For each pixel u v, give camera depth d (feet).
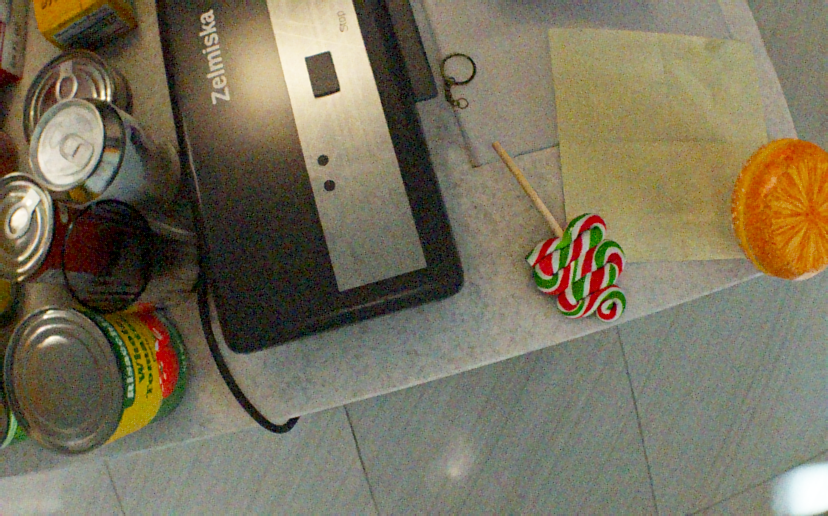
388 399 4.416
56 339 1.070
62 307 1.060
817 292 4.423
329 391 1.432
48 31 1.263
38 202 1.126
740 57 1.451
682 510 4.372
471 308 1.436
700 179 1.441
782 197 1.197
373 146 1.183
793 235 1.218
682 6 1.460
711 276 1.436
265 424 1.416
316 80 1.175
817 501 4.361
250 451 4.408
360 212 1.179
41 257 1.123
